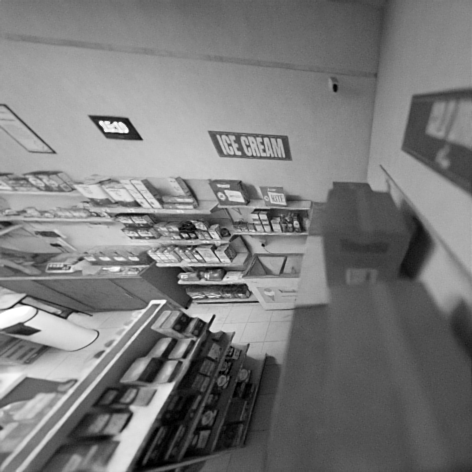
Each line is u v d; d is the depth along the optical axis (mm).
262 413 2022
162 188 1871
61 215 1893
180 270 2790
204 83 1369
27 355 2202
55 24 1132
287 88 1422
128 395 982
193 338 1360
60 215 1906
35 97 1357
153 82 1345
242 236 2455
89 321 2679
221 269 2721
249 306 3047
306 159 1809
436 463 227
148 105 1435
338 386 285
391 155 1113
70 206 1980
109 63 1263
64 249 2341
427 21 654
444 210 589
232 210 2160
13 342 2116
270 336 2685
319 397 495
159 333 1274
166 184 1845
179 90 1386
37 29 1140
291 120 1572
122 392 969
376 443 238
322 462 405
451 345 347
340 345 333
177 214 2099
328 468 399
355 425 251
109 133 1523
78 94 1362
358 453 231
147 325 1196
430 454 233
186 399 1367
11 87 1311
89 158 1666
